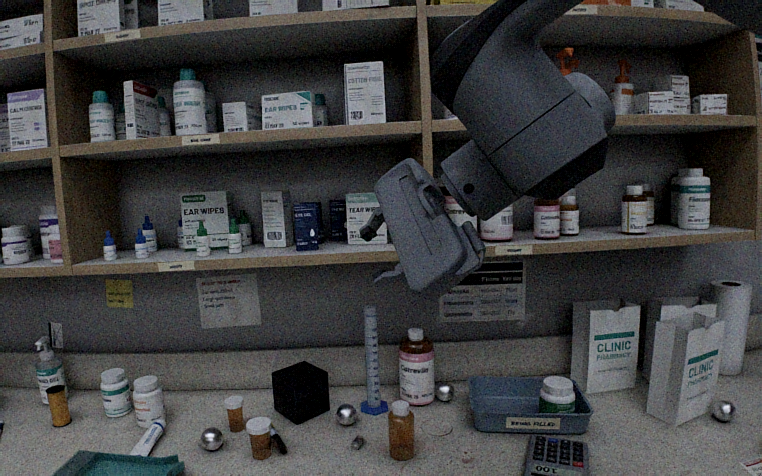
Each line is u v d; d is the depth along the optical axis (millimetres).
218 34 783
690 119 757
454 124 773
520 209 995
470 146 472
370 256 806
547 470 652
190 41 809
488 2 774
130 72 981
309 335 1054
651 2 812
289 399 887
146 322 1062
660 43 894
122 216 1023
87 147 796
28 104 832
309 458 764
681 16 734
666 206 984
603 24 787
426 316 1040
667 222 980
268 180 1003
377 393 916
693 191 829
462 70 361
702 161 922
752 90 750
